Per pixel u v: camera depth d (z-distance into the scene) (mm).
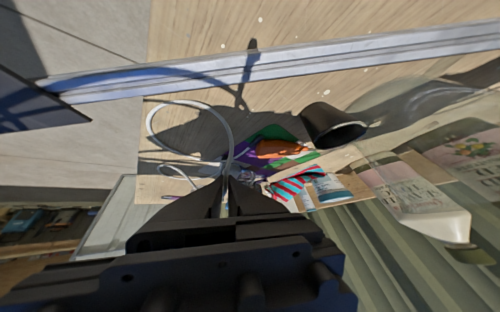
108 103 861
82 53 630
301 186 345
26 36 559
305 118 145
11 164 1267
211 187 84
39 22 533
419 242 361
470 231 305
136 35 599
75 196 2159
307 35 94
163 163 222
